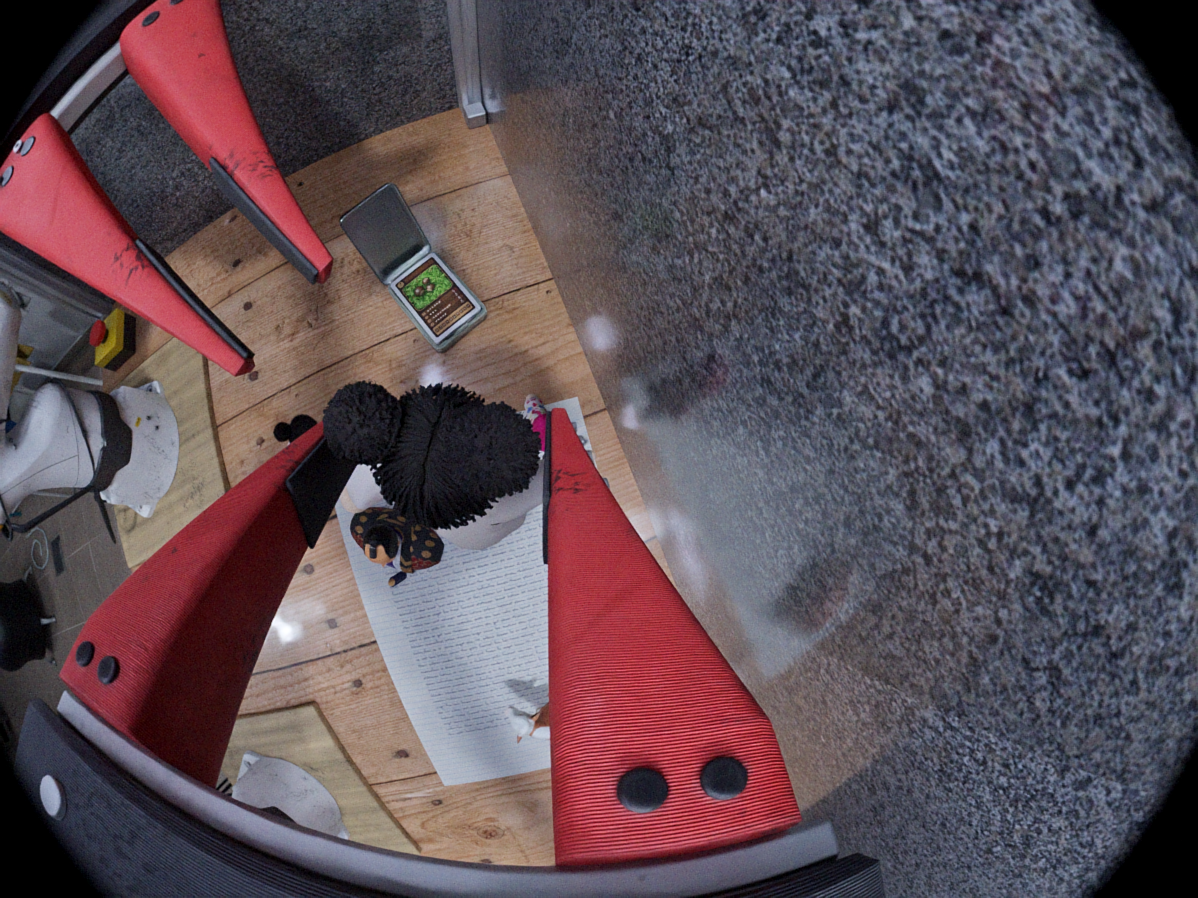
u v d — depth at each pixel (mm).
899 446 114
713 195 153
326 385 443
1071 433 54
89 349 972
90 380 588
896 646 136
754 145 117
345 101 379
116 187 222
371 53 324
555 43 202
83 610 865
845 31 59
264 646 403
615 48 152
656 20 116
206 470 395
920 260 82
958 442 90
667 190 183
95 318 344
